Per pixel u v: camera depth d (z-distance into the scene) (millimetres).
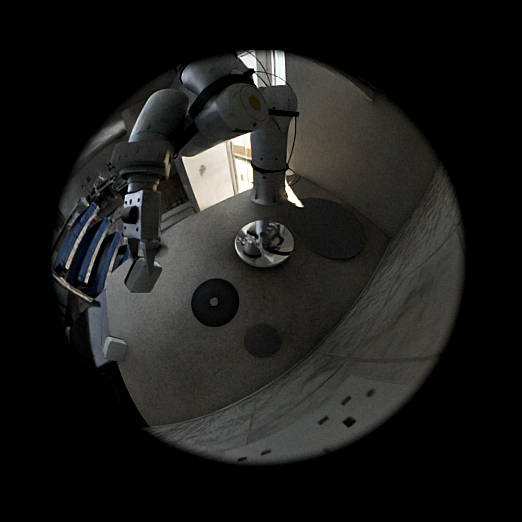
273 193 485
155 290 341
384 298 166
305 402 94
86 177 2522
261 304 319
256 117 144
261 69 376
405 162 217
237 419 119
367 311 193
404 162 220
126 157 106
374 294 224
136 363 216
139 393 164
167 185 2632
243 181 1721
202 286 345
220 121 140
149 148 121
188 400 185
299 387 138
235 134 174
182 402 179
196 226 472
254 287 343
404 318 83
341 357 140
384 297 168
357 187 449
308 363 206
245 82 95
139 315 296
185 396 190
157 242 203
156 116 108
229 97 103
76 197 2082
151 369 216
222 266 379
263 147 341
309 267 366
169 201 2264
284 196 515
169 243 437
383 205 388
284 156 380
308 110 364
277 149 346
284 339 272
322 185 599
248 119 138
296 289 335
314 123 398
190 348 261
